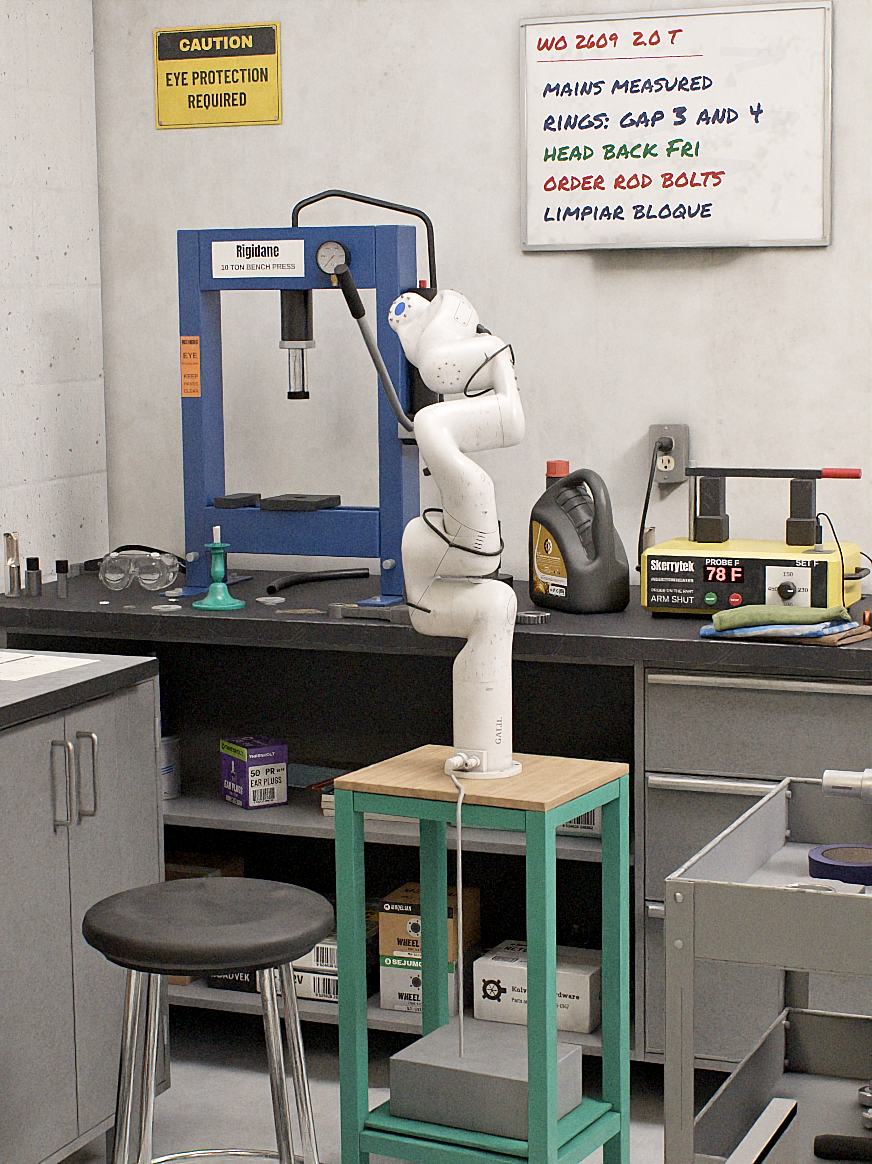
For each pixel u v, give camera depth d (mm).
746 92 4412
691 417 4543
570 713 4657
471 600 3644
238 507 4563
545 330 4637
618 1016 3791
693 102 4454
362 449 4824
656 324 4547
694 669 3952
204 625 4262
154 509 5033
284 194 4820
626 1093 3824
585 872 4687
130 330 5001
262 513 4537
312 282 4442
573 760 3796
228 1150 3430
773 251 4439
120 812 3780
